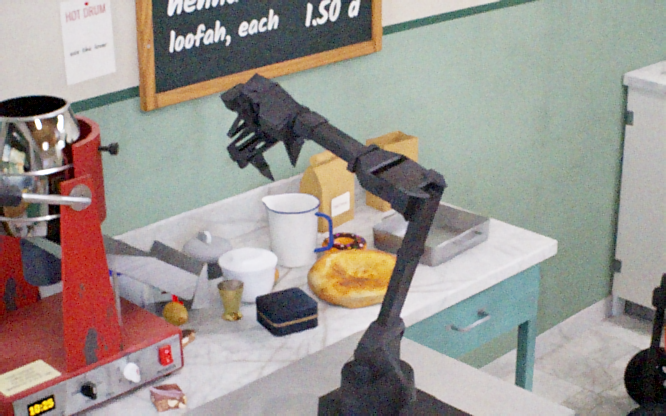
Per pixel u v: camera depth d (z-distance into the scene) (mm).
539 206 3701
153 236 2571
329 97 2886
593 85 3751
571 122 3711
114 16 2356
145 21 2391
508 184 3544
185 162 2604
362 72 2949
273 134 1896
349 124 2965
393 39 3000
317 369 2150
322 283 2450
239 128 2033
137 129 2480
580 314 4066
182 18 2472
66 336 1941
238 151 2001
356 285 2434
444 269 2611
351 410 1952
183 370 2177
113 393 2041
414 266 1875
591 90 3750
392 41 3000
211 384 2132
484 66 3307
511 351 3801
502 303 2683
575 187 3829
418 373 2142
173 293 2191
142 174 2523
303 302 2335
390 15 2968
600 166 3912
